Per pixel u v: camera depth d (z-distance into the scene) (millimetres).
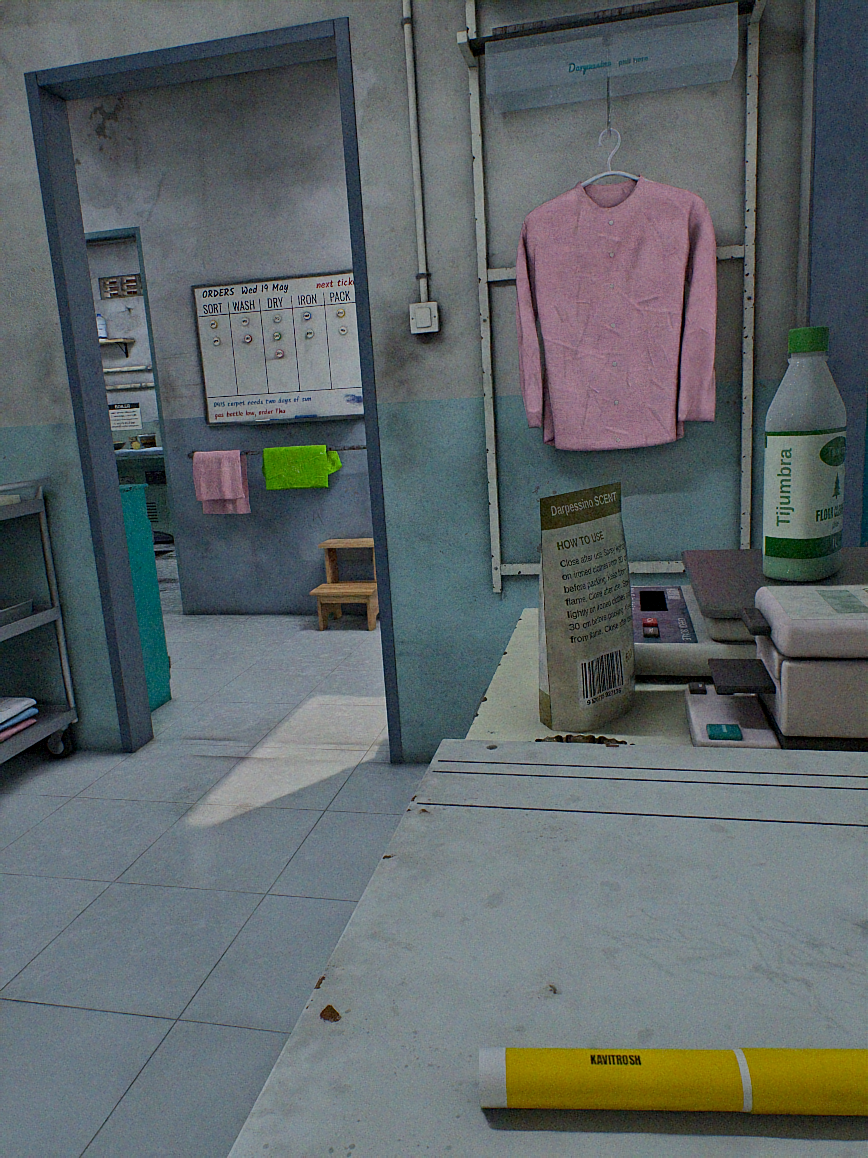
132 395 7866
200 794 2427
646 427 2081
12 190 2438
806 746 601
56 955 1726
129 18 2259
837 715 592
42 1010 1565
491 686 839
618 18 1884
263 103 3998
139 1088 1367
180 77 2351
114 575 2673
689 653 801
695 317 1996
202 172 4134
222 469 4320
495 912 351
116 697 2729
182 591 4660
